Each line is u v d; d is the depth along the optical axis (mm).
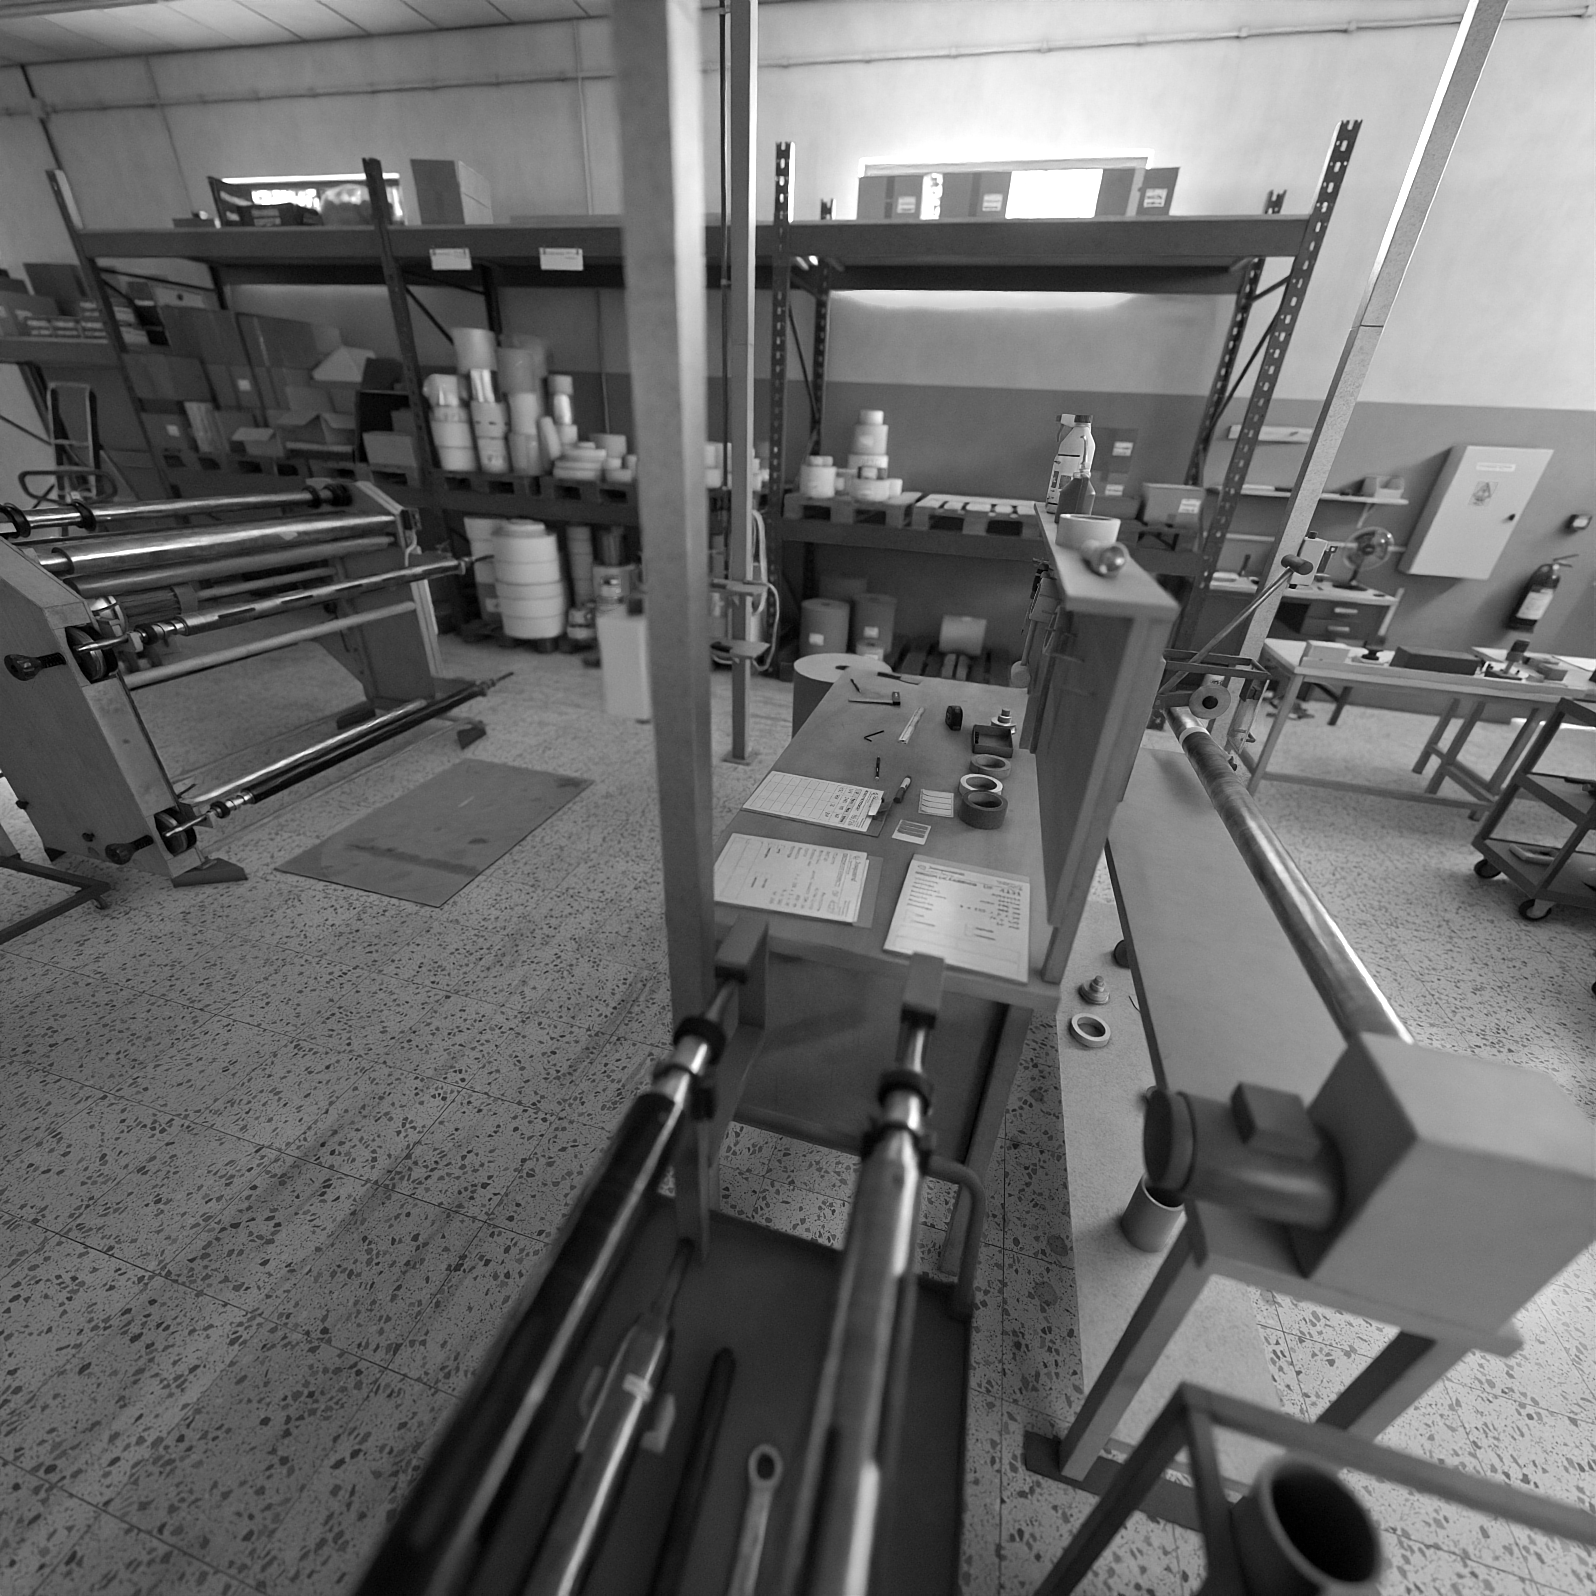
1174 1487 1255
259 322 5415
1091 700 1025
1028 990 1110
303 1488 1203
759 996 1115
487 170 5219
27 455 7642
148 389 5534
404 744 3892
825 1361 567
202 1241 1547
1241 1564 619
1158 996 1252
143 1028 2060
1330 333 4388
